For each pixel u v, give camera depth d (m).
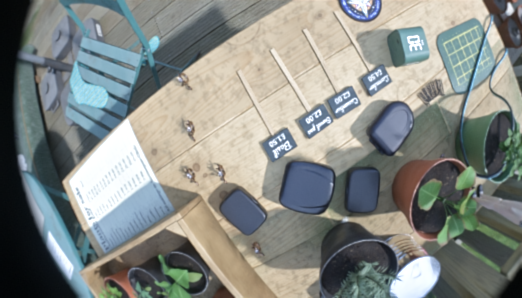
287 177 0.405
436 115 0.442
